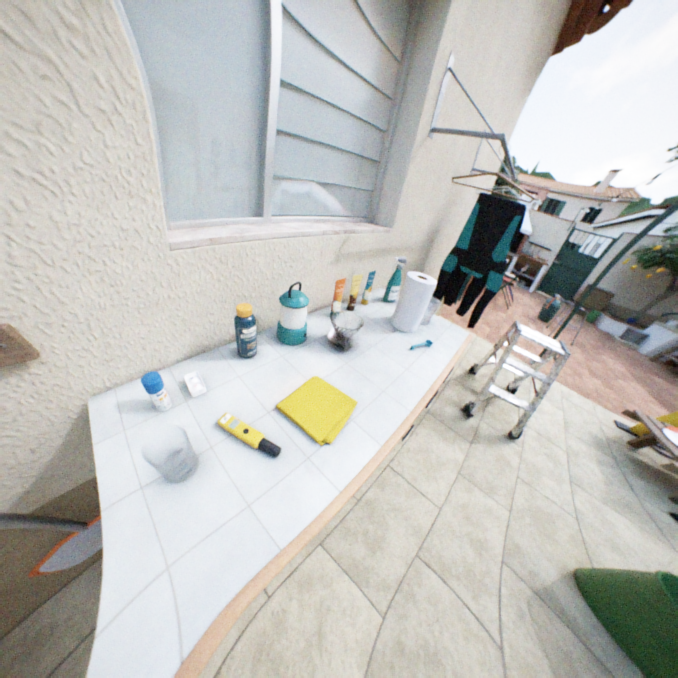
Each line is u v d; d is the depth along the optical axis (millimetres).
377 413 588
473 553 928
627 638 776
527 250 5677
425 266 1734
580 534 1042
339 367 712
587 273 4815
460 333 1024
